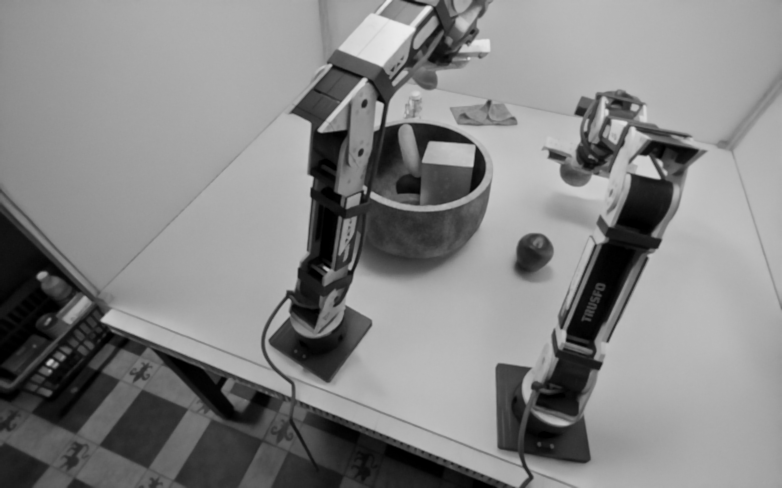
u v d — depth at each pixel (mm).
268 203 993
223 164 1067
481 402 687
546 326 785
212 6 885
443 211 737
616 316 531
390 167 1005
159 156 862
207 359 730
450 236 791
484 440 647
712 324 795
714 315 809
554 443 632
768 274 880
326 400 687
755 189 1017
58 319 1508
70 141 679
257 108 1138
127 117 766
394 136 940
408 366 726
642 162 1130
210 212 969
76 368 1467
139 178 830
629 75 1141
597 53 1130
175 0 794
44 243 666
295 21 1194
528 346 756
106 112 724
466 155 830
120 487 1248
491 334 771
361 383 704
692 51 1050
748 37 990
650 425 668
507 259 892
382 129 503
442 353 744
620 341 767
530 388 620
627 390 705
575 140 1193
